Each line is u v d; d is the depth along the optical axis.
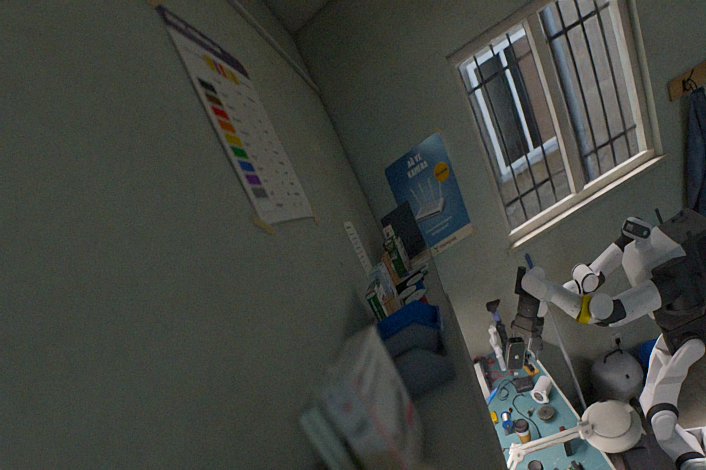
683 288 0.727
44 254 0.167
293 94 1.014
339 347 0.623
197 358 0.279
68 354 0.166
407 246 1.507
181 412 0.242
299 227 0.648
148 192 0.278
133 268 0.238
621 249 1.097
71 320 0.174
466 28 1.360
